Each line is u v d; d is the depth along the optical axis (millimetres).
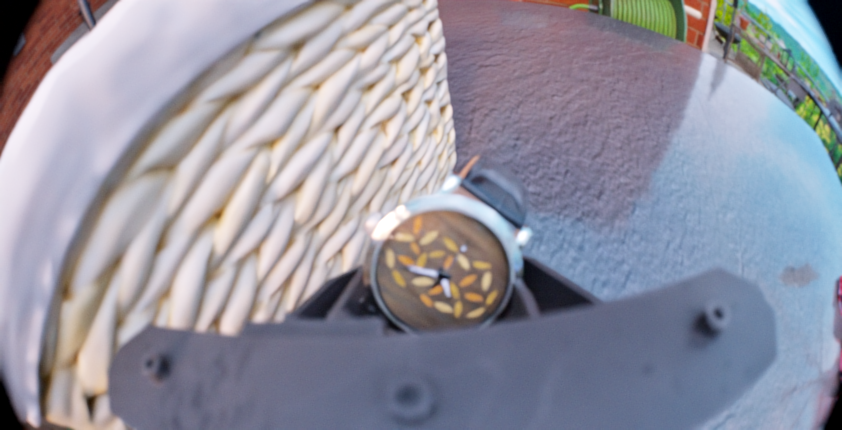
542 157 248
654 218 197
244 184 71
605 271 185
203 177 60
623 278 179
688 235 181
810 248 110
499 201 75
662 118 255
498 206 75
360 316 83
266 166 77
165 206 50
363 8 89
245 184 71
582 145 249
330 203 111
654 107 266
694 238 178
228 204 69
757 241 153
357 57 100
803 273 106
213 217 67
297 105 80
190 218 58
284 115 76
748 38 1003
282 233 91
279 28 63
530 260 86
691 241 178
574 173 234
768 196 169
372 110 123
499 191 77
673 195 203
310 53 77
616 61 329
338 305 70
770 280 129
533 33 396
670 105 266
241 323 79
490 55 363
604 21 425
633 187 216
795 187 155
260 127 71
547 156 248
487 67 344
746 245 157
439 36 154
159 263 51
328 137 100
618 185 219
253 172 73
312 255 111
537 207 223
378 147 132
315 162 95
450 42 404
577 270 190
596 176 228
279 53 66
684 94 276
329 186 111
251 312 87
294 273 105
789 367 75
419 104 160
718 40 2212
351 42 93
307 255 109
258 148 73
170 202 52
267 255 87
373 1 92
